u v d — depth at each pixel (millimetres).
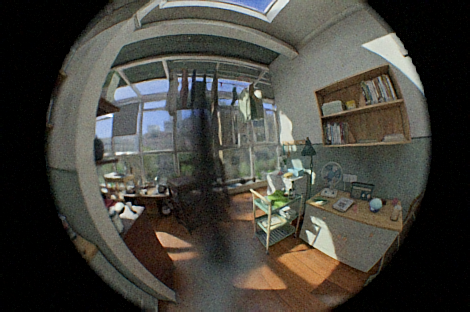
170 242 839
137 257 178
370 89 345
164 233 980
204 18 614
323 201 736
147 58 1020
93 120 161
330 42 581
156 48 929
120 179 1257
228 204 54
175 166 2396
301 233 822
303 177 1267
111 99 278
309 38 806
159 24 441
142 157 2095
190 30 671
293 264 505
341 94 735
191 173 52
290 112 1553
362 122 567
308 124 1263
